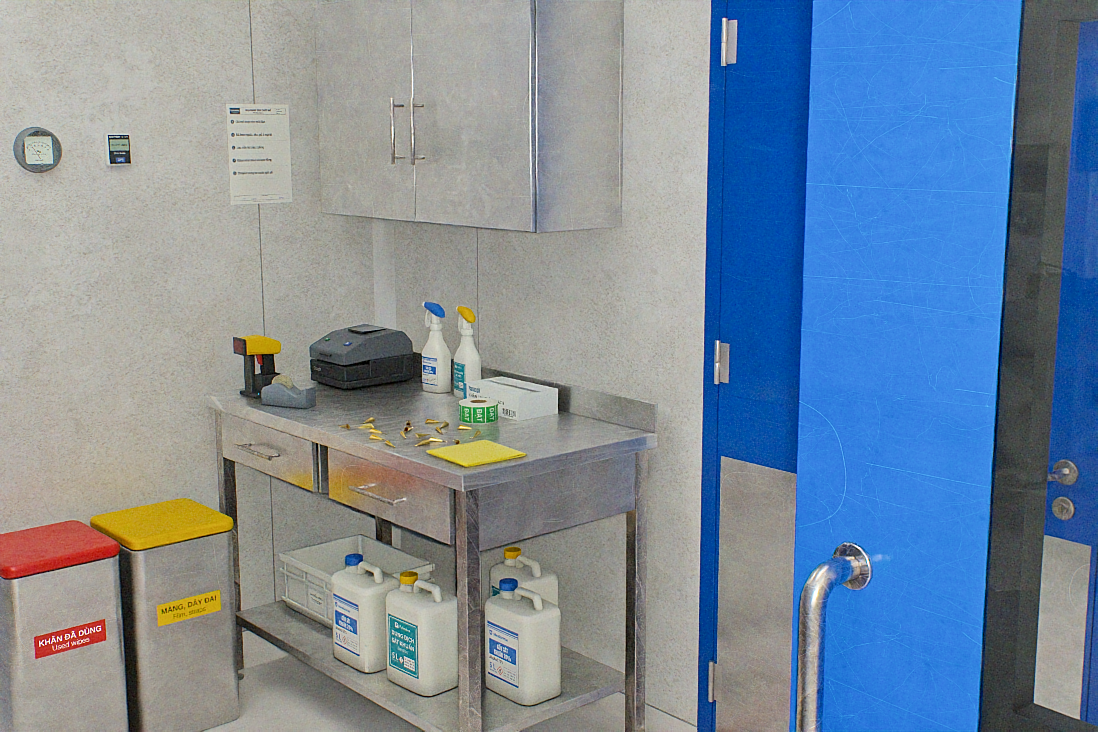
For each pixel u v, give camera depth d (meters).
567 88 3.353
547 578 3.663
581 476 3.318
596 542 3.779
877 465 1.251
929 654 1.231
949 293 1.169
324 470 3.585
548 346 3.834
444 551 4.356
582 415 3.647
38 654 3.427
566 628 3.928
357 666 3.637
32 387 3.696
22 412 3.687
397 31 3.665
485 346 4.058
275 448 3.713
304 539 4.346
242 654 4.119
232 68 3.958
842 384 1.272
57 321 3.716
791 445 3.198
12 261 3.615
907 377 1.213
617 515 3.698
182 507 3.853
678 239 3.396
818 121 1.258
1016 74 1.097
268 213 4.099
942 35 1.145
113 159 3.734
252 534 4.216
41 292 3.677
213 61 3.916
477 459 3.153
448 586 4.363
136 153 3.800
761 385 3.246
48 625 3.434
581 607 3.864
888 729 1.278
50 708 3.469
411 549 4.502
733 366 3.307
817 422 1.301
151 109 3.812
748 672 3.394
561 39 3.318
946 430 1.187
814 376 1.297
